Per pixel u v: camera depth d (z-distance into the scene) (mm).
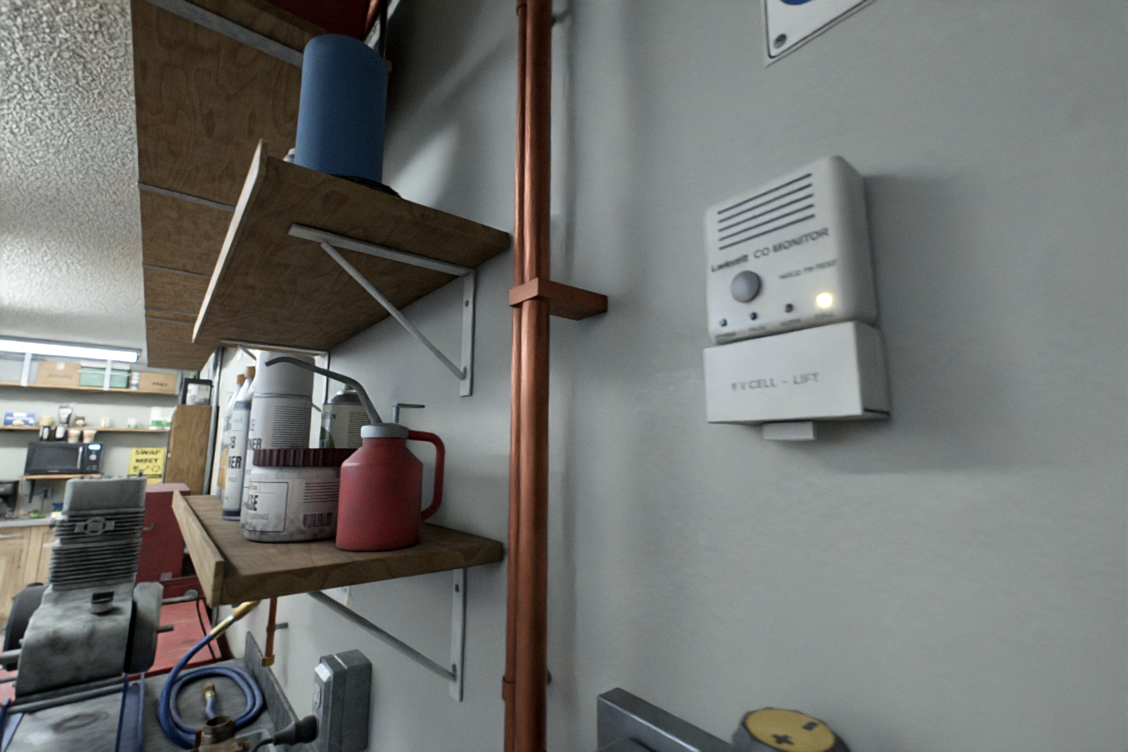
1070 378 202
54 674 947
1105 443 193
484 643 512
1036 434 208
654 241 386
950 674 222
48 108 1340
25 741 1046
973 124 236
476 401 577
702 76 366
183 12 671
